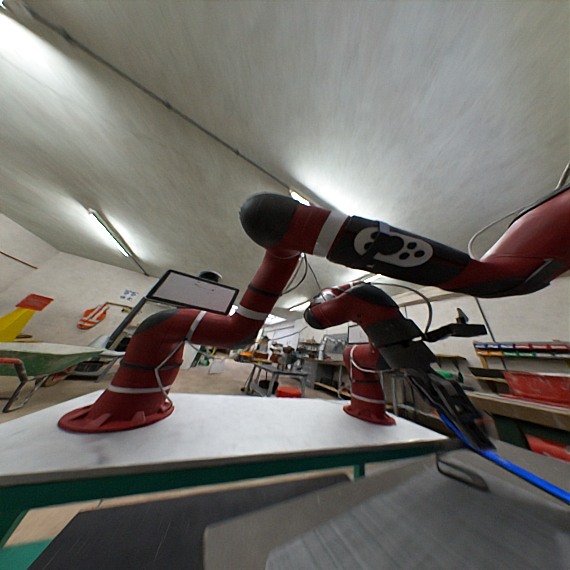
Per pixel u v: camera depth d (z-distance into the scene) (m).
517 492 0.173
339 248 0.227
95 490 0.224
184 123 1.131
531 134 0.961
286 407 0.612
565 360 1.588
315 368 3.852
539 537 0.123
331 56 0.805
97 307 3.368
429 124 0.978
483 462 0.231
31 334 2.879
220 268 3.176
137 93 1.021
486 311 2.229
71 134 1.292
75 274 3.418
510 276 0.200
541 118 0.899
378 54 0.783
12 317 1.837
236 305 5.763
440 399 0.210
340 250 0.230
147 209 1.950
